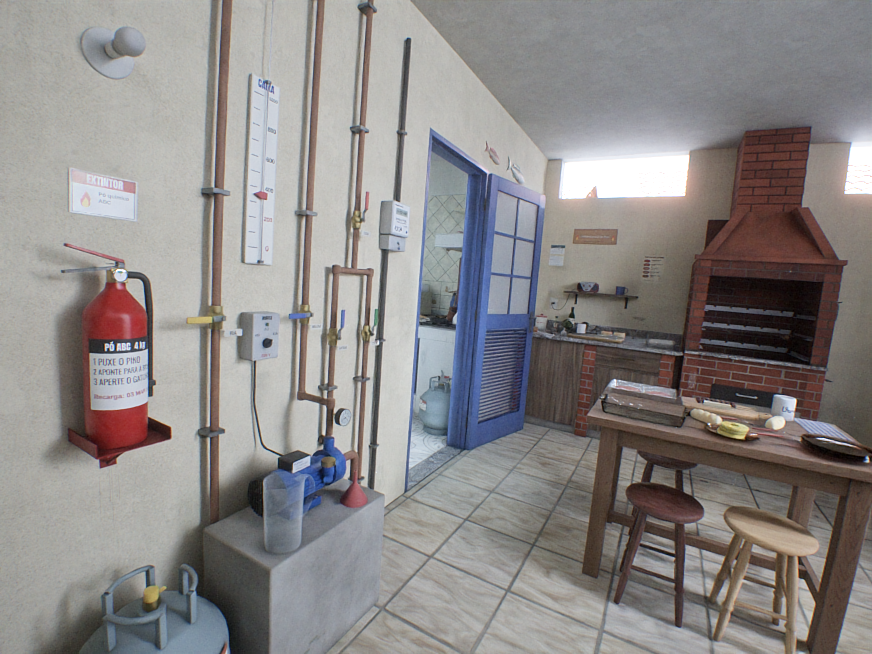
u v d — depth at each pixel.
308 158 1.497
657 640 1.493
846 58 2.057
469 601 1.639
